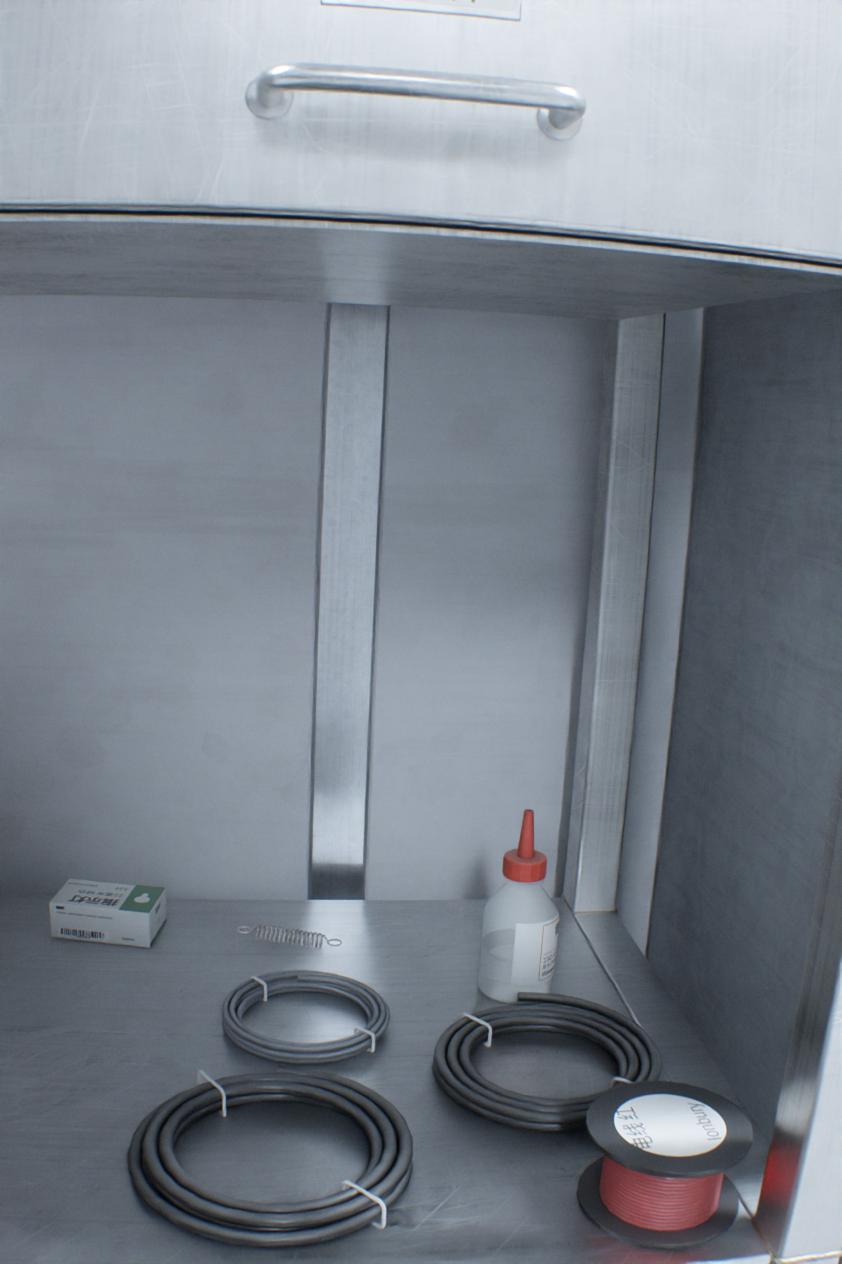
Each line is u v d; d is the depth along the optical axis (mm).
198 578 981
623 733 977
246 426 960
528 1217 607
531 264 550
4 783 995
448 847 1058
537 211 449
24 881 1015
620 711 972
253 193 434
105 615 977
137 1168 616
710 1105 633
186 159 428
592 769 980
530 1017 798
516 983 837
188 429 955
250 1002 819
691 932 986
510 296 744
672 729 1062
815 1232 568
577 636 1033
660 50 441
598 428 997
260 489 972
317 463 974
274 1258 564
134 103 421
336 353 956
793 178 458
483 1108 694
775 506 844
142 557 971
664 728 1061
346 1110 682
